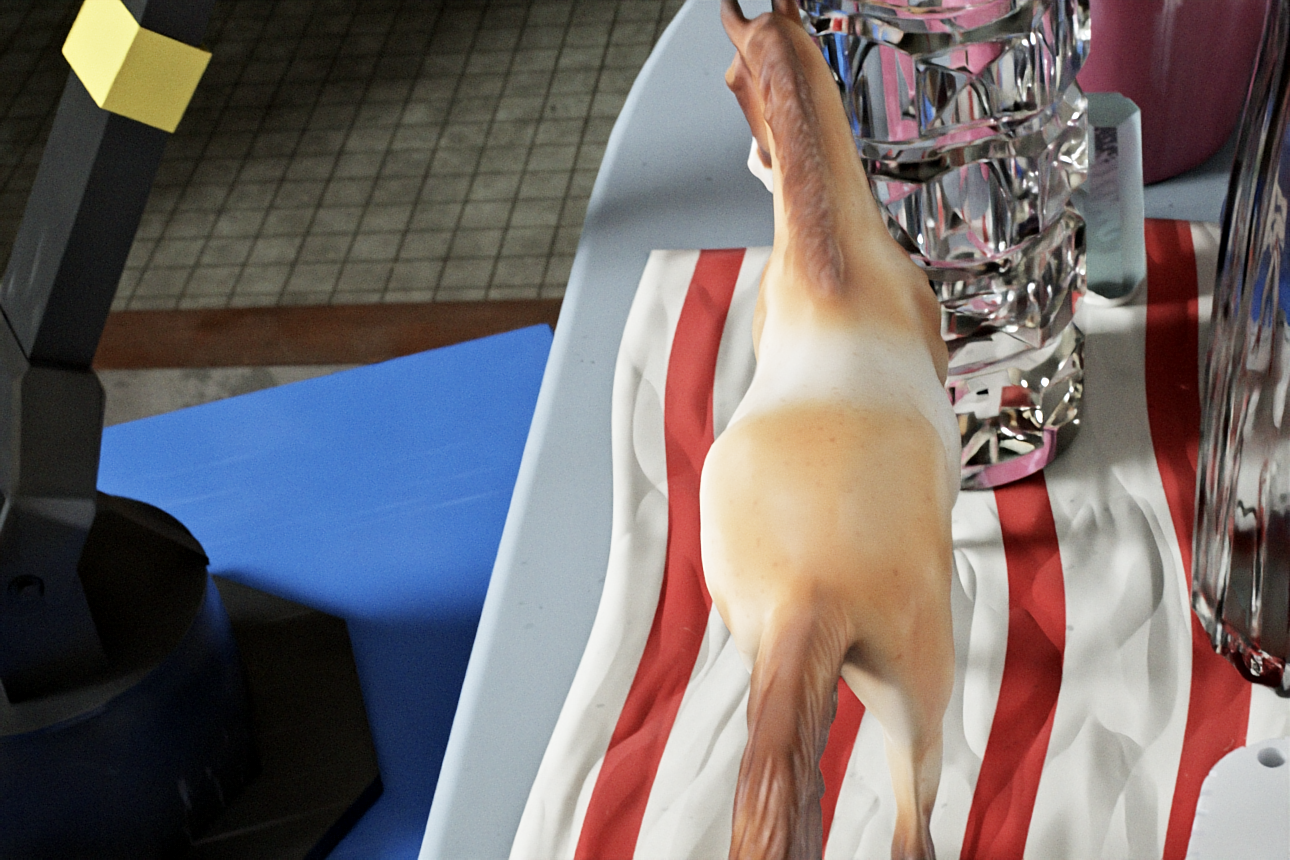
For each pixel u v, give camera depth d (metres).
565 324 0.768
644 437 0.714
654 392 0.730
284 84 2.715
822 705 0.474
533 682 0.641
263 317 2.353
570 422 0.726
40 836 0.823
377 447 1.034
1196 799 0.581
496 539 0.977
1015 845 0.577
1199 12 0.741
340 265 2.416
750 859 0.476
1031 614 0.637
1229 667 0.614
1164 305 0.735
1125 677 0.616
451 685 0.914
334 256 2.430
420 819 0.863
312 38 2.791
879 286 0.544
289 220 2.492
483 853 0.596
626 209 0.813
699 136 0.844
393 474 1.018
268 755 0.884
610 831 0.594
